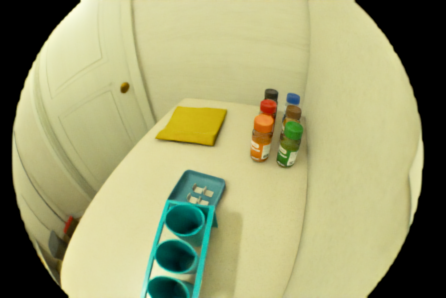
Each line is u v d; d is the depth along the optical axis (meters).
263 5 0.349
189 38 0.545
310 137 0.373
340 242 0.102
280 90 0.582
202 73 0.655
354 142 0.129
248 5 0.368
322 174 0.229
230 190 0.323
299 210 0.274
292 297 0.129
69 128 0.747
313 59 0.363
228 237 0.255
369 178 0.087
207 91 0.714
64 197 0.927
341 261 0.082
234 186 0.329
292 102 0.382
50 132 0.616
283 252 0.222
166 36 0.559
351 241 0.083
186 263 0.220
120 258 0.217
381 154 0.072
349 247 0.081
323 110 0.273
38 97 0.387
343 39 0.121
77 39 0.402
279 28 0.401
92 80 0.667
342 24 0.101
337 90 0.189
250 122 0.479
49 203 0.795
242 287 0.186
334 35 0.152
